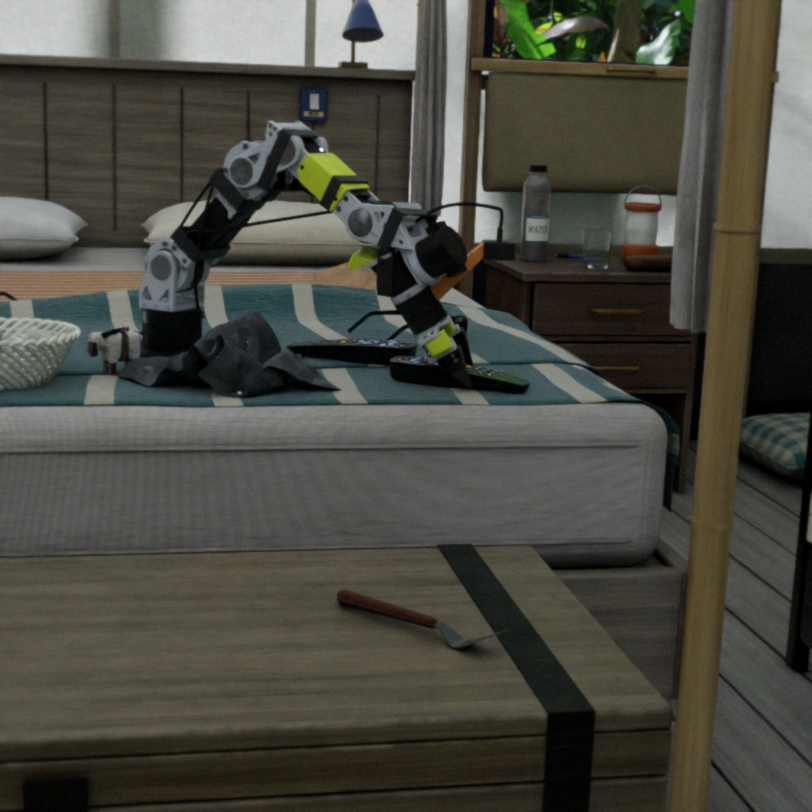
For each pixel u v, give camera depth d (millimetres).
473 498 1766
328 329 2318
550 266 3422
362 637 1278
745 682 2346
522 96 3673
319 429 1716
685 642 1819
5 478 1652
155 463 1681
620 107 3726
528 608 1368
